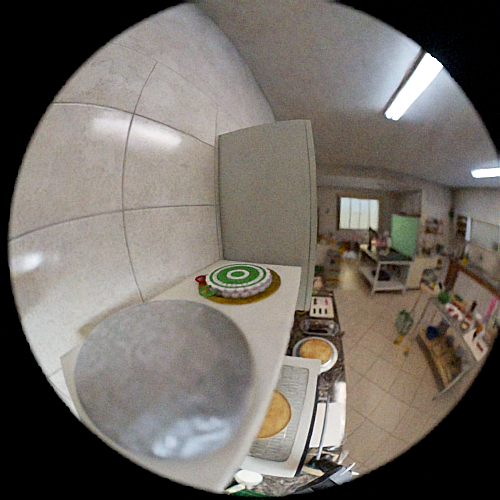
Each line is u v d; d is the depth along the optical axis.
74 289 0.082
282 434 0.155
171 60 0.114
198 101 0.277
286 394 0.303
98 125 0.075
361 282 3.144
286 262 0.443
